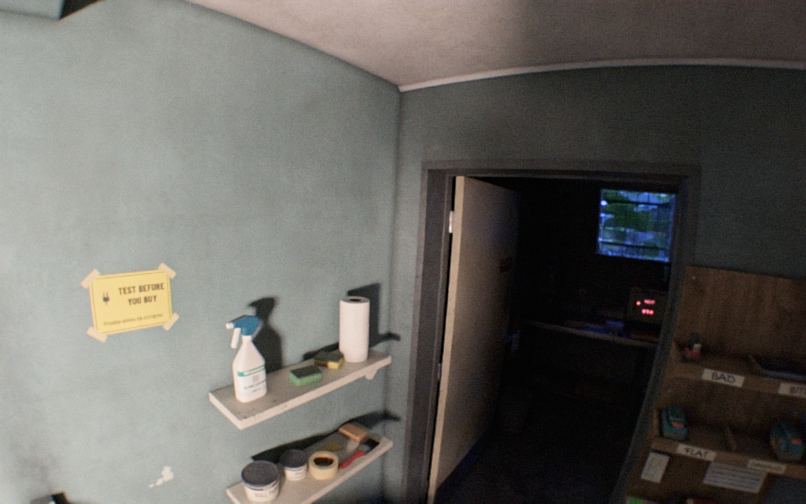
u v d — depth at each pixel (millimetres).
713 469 826
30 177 528
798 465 563
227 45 858
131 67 665
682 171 895
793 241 699
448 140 1395
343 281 1378
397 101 1505
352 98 1287
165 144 778
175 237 836
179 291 859
